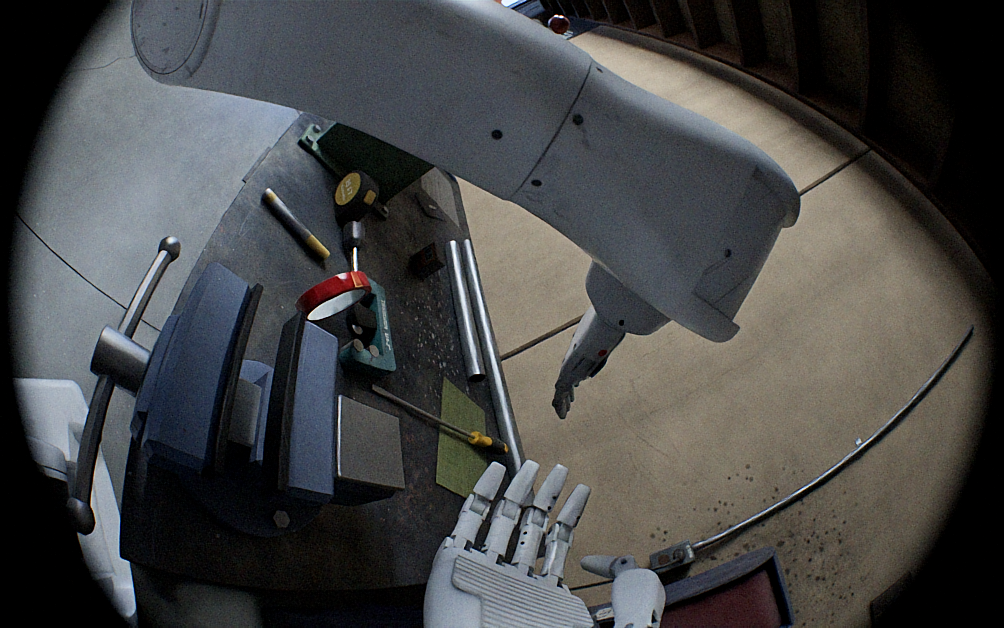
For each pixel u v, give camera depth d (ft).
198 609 1.339
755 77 4.226
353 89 0.345
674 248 0.435
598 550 2.495
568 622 0.341
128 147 2.457
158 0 0.178
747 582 1.173
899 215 2.113
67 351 1.339
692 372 2.923
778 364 2.487
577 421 3.277
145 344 2.300
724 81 4.586
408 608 2.558
